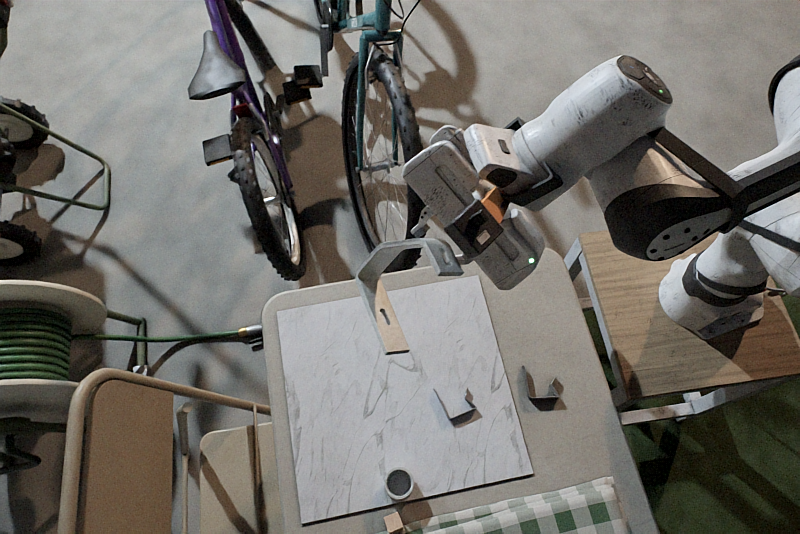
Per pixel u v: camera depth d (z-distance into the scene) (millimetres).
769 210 955
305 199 2069
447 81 2308
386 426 1021
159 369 1804
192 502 1645
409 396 1044
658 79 588
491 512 966
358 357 1072
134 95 2253
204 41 1582
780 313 1278
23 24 2400
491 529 952
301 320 1101
